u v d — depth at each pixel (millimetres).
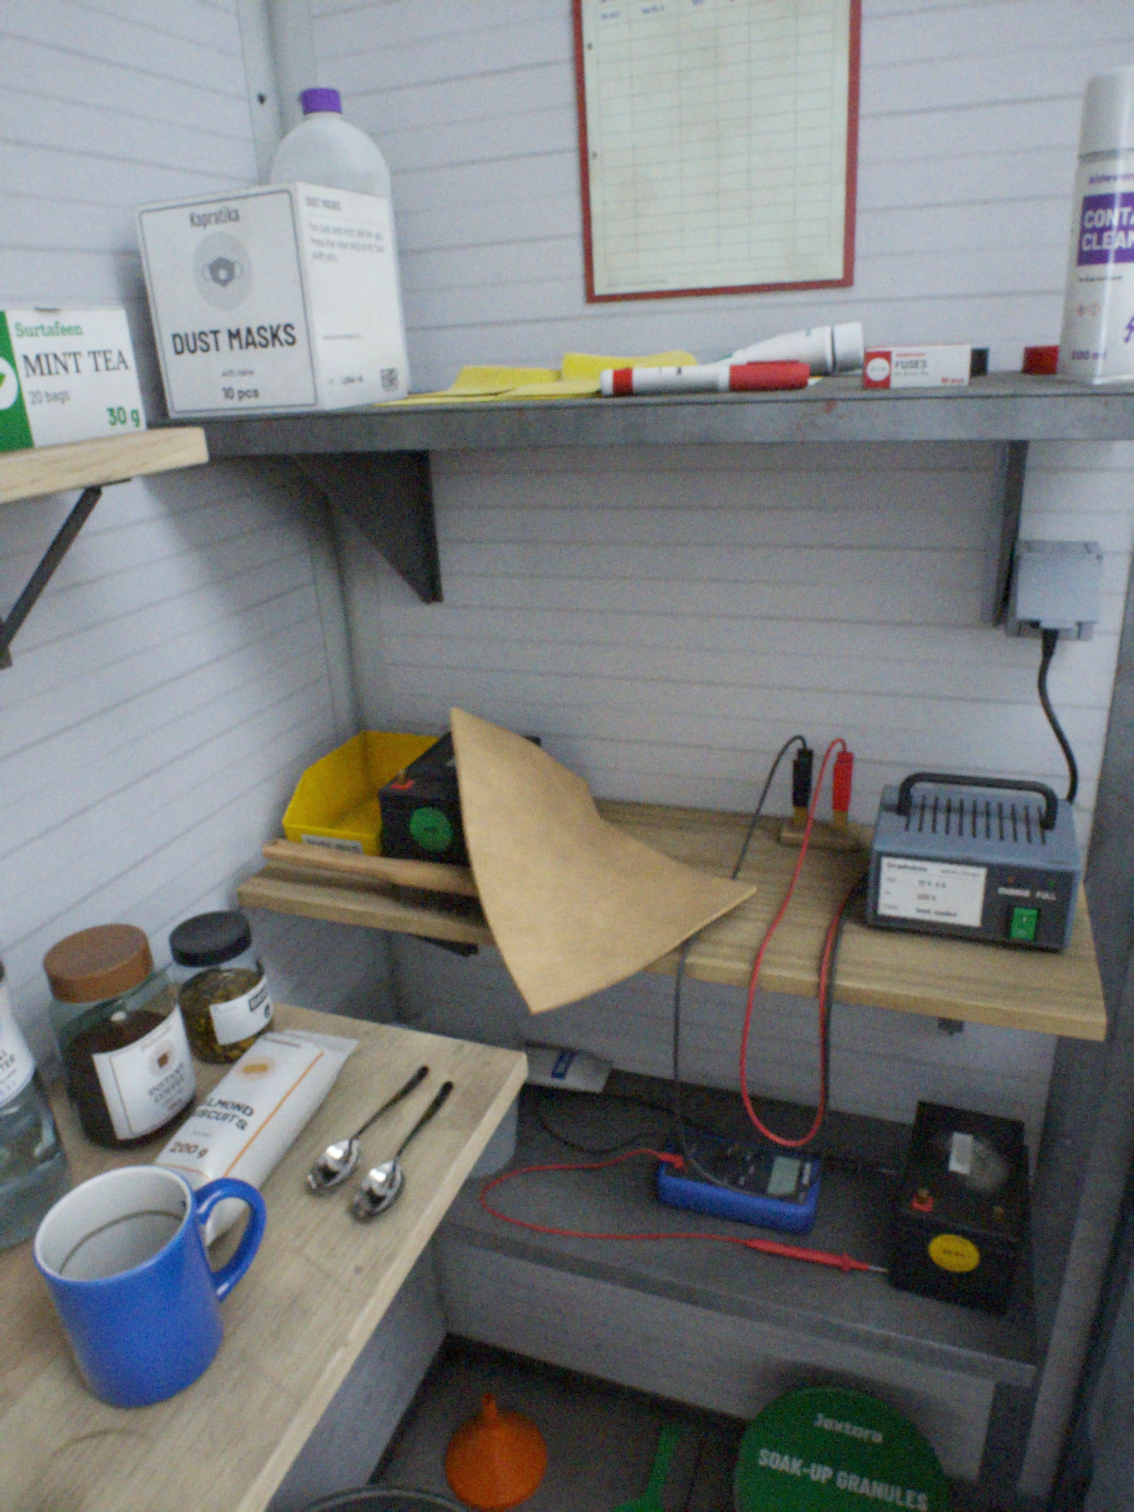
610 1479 1337
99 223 746
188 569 873
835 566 906
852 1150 1065
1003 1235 839
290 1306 575
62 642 753
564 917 829
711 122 802
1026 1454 1219
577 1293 1387
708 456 908
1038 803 832
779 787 1004
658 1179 1005
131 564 811
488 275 915
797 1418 1201
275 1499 1114
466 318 937
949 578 876
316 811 1016
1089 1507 656
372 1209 636
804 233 810
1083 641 856
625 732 1040
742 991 1108
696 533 938
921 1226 867
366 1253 608
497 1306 1458
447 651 1077
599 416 658
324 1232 624
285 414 737
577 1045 1218
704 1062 1162
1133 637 838
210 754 921
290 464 993
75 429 603
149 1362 507
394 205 920
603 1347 1412
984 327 795
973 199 765
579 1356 1437
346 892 919
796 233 812
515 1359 1488
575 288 893
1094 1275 1088
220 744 932
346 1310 571
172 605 858
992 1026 1019
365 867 889
